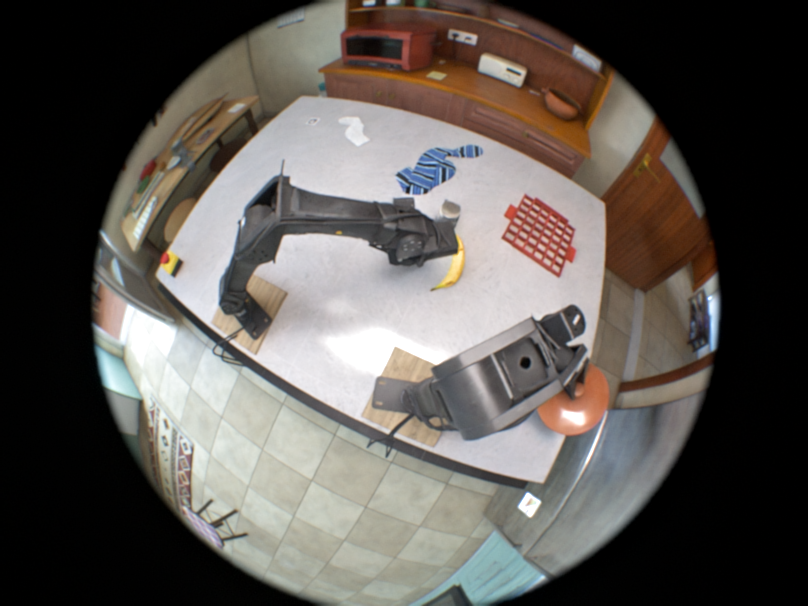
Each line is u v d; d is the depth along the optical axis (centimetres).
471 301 72.3
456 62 106.3
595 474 62.1
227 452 125.4
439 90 99.9
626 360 152.5
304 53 123.9
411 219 46.0
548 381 26.5
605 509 41.8
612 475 52.4
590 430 81.9
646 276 148.7
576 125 94.9
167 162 101.3
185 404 130.9
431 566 107.8
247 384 140.0
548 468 59.2
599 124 97.9
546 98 90.2
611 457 59.6
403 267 74.2
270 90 171.7
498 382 26.0
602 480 55.9
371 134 89.8
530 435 62.3
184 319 148.1
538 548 55.7
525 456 60.5
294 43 110.2
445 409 30.1
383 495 125.9
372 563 107.6
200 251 73.7
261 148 87.7
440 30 86.5
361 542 113.9
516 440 61.9
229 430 130.2
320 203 37.5
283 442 131.7
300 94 173.7
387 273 73.6
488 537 116.2
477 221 79.7
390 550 112.7
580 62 53.0
